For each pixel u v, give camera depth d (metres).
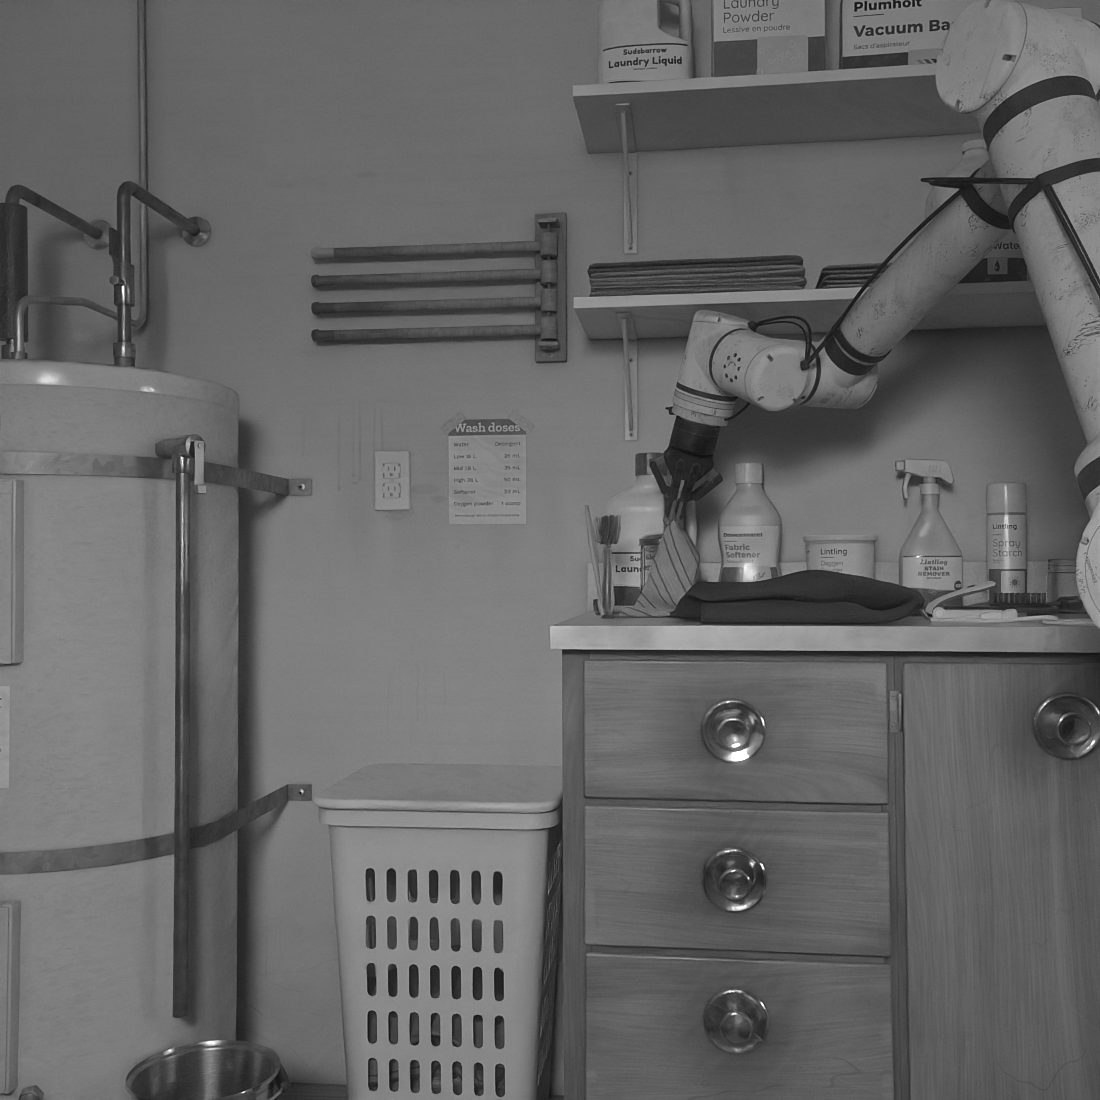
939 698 1.645
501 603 2.289
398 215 2.325
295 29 2.356
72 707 1.819
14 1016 1.782
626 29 2.108
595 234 2.277
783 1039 1.664
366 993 1.918
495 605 2.290
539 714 2.277
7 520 1.780
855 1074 1.652
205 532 1.980
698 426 1.941
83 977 1.821
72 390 1.826
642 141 2.214
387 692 2.314
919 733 1.647
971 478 2.185
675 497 2.004
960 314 2.068
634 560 2.126
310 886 2.327
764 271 1.992
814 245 2.226
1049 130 1.296
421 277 2.268
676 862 1.685
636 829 1.693
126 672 1.859
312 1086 2.306
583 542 2.271
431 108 2.320
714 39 2.084
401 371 2.320
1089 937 1.617
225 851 2.037
